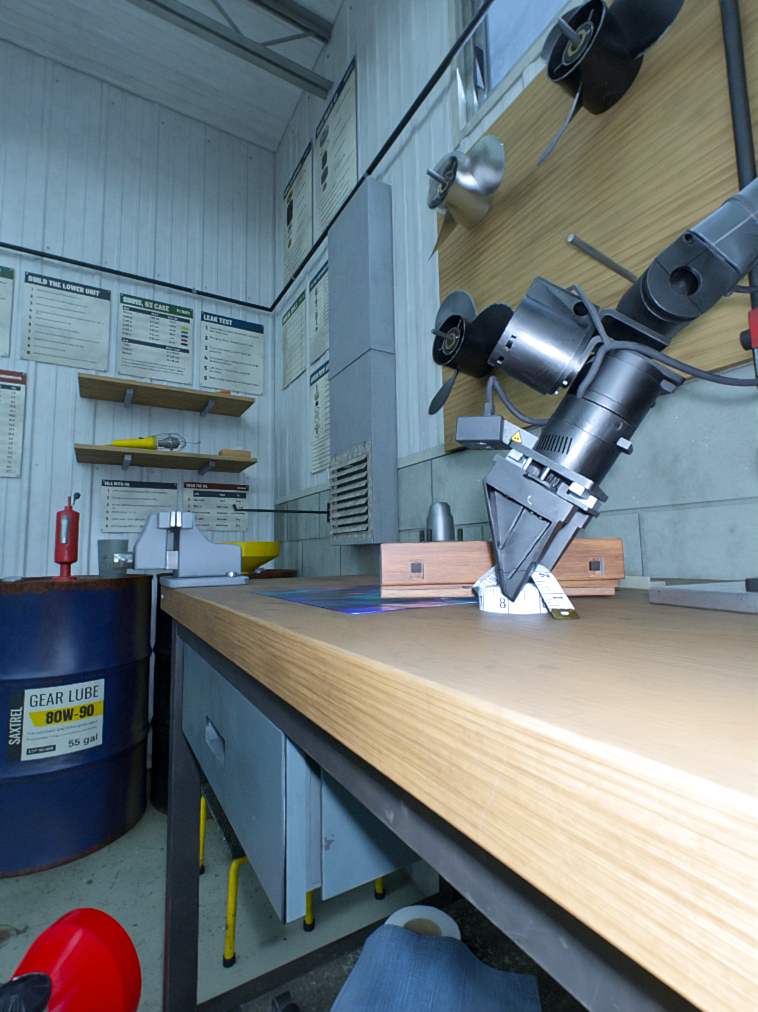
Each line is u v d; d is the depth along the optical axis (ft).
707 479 2.497
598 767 0.403
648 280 1.215
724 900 0.321
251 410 8.548
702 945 0.331
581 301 1.232
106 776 5.321
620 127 2.923
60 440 7.044
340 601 1.639
